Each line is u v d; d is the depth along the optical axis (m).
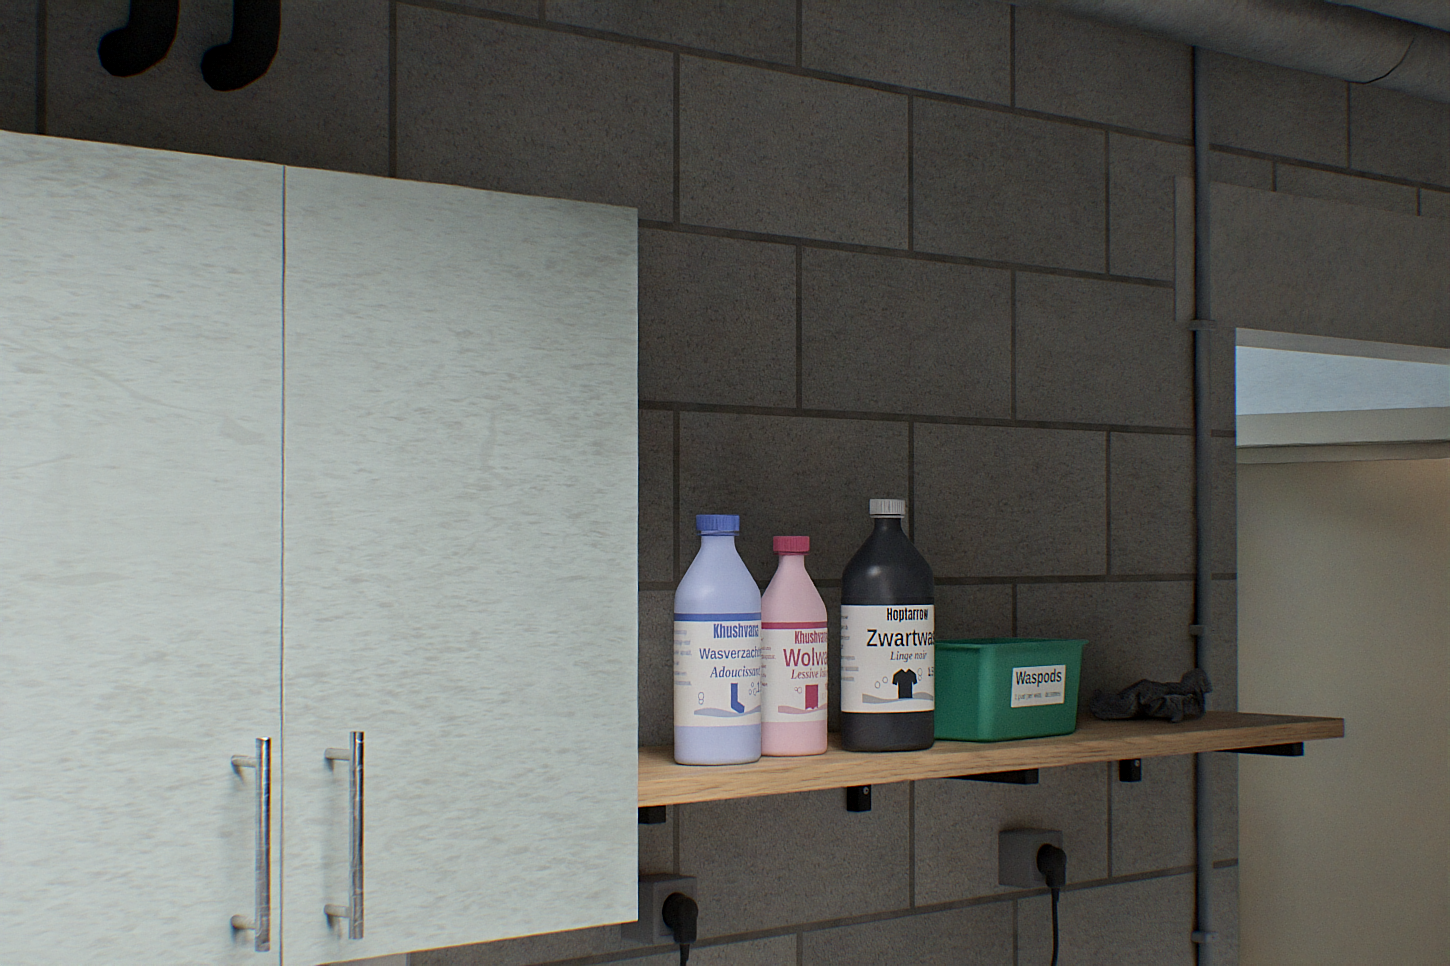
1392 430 5.157
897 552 2.854
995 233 3.377
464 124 2.758
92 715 2.041
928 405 3.278
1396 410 5.152
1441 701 5.373
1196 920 3.665
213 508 2.122
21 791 1.996
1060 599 3.460
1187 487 3.667
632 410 2.451
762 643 2.778
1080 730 3.161
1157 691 3.377
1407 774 5.403
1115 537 3.547
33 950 2.001
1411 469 5.411
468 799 2.304
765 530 3.068
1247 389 5.405
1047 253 3.452
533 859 2.356
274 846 2.159
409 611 2.262
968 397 3.333
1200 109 3.674
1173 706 3.306
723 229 3.027
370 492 2.234
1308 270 3.886
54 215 2.024
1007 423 3.388
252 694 2.146
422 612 2.272
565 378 2.393
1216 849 3.702
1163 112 3.641
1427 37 3.559
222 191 2.133
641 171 2.937
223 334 2.132
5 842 1.986
